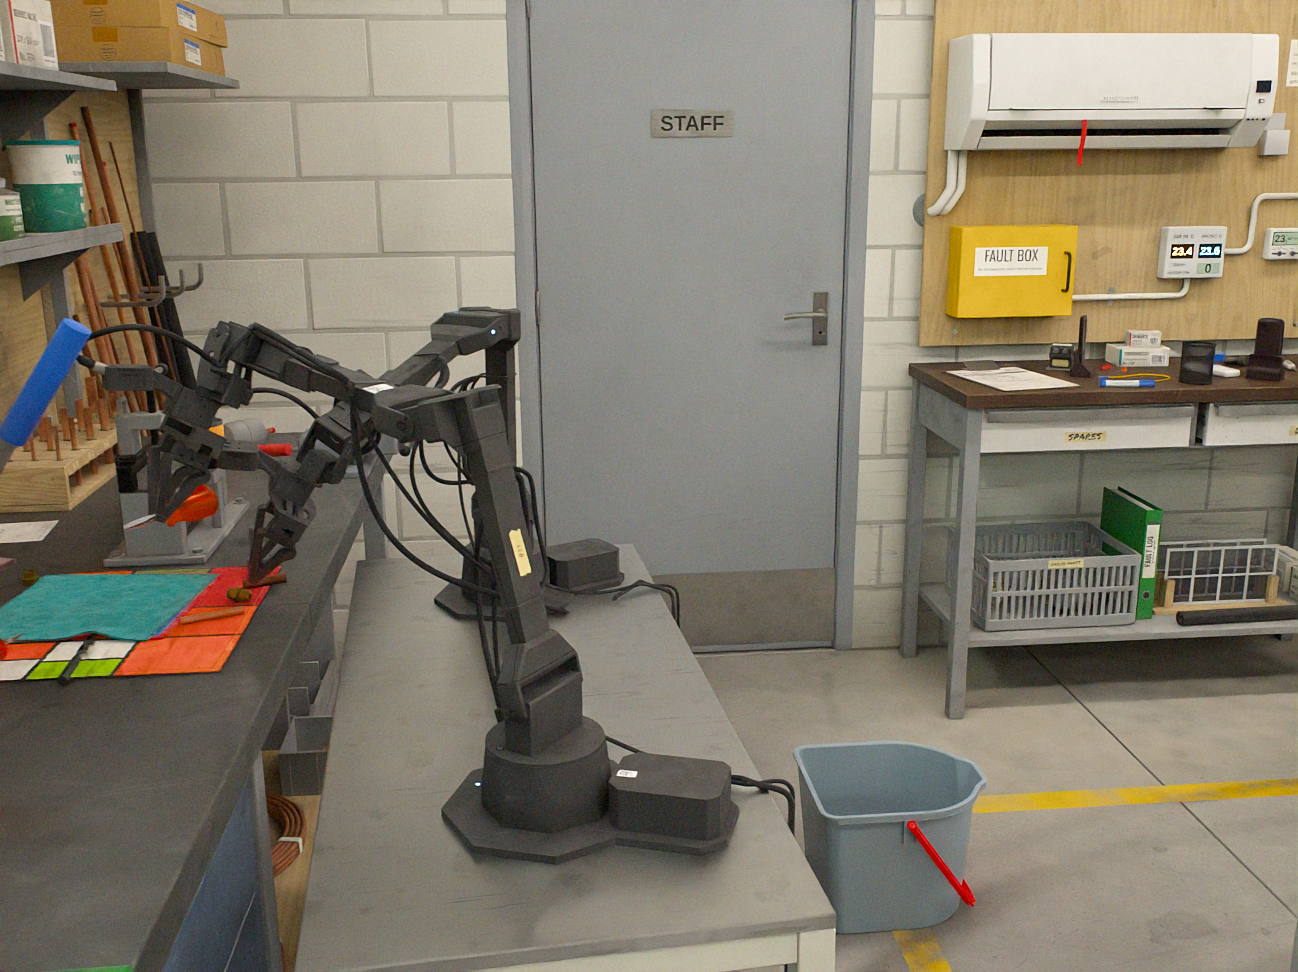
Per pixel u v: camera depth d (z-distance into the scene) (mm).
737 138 3355
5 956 898
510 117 3271
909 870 2365
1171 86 3150
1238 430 3168
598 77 3280
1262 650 3736
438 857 1216
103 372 1329
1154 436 3151
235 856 1301
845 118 3367
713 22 3271
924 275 3425
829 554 3694
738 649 3747
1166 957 2320
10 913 949
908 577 3633
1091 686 3495
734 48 3293
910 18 3302
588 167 3338
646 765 1282
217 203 3260
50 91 2305
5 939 918
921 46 3323
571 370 3477
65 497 2027
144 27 2489
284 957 2026
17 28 2017
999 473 3662
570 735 1288
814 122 3362
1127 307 3503
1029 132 3314
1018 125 3186
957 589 3200
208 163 3232
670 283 3440
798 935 1123
